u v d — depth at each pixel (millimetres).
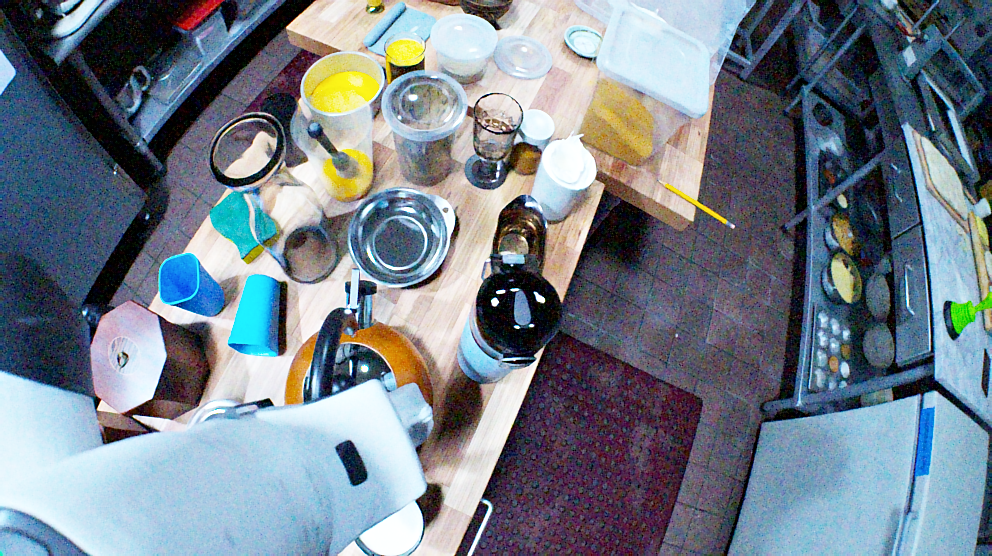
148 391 371
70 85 1208
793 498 1070
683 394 1491
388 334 476
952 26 2558
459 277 615
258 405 199
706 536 1281
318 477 161
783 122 2283
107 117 1202
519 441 1339
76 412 103
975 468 623
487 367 423
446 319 587
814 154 1852
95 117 1325
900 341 900
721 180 1967
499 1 799
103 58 1439
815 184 1758
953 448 642
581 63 813
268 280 521
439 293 600
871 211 1787
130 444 86
